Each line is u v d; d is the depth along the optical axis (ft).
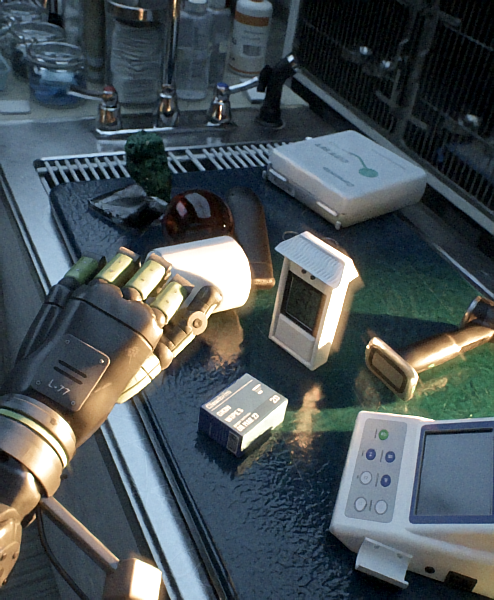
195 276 2.384
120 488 2.071
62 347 1.418
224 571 1.785
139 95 4.151
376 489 1.934
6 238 3.501
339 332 2.626
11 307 4.169
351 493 1.932
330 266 2.217
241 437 2.022
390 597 1.792
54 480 1.323
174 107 3.925
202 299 1.606
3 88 4.099
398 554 1.811
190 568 1.880
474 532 1.743
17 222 3.046
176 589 1.817
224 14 4.395
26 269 3.071
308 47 11.951
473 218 8.775
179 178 3.396
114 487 2.146
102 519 2.481
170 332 1.569
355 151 3.509
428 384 2.466
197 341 2.468
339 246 3.113
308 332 2.389
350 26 12.073
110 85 4.158
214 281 2.419
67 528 1.310
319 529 1.923
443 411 2.368
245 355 2.447
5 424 1.299
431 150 9.870
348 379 2.426
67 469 3.292
